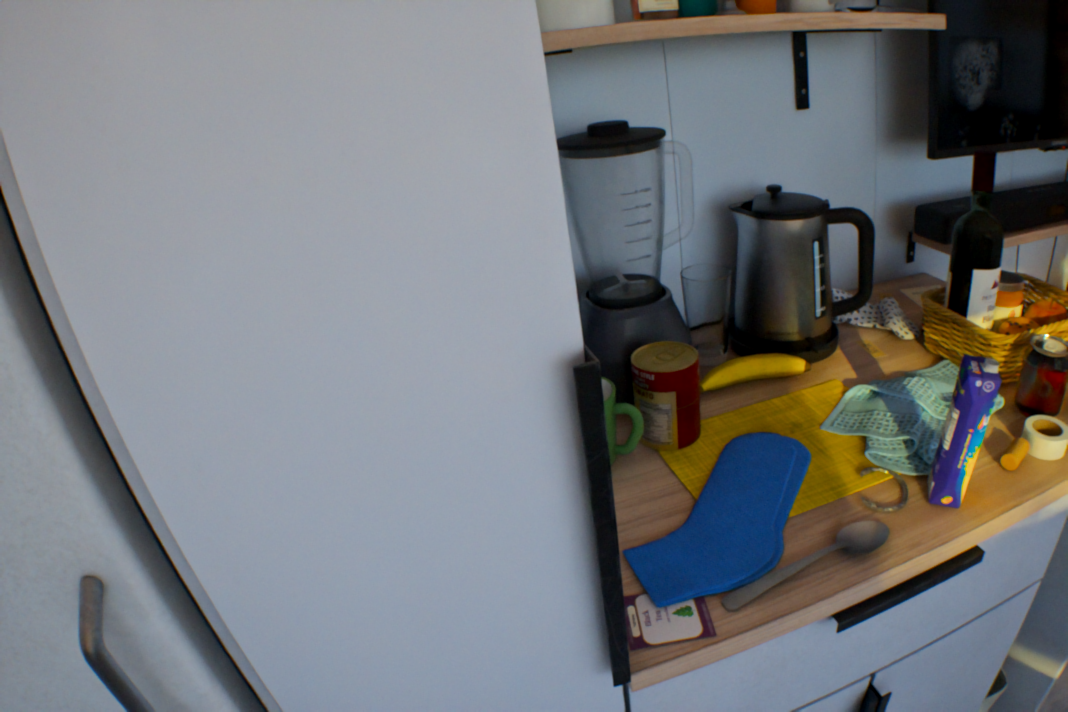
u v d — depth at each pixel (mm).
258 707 483
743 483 701
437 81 297
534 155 326
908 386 787
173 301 308
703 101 917
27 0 224
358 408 362
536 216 340
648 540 658
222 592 392
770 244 867
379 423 369
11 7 223
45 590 348
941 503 614
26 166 257
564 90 862
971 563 589
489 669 485
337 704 463
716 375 881
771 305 903
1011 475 632
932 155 888
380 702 473
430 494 399
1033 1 806
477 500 410
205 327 318
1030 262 1252
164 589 391
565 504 430
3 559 330
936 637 685
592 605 481
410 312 346
